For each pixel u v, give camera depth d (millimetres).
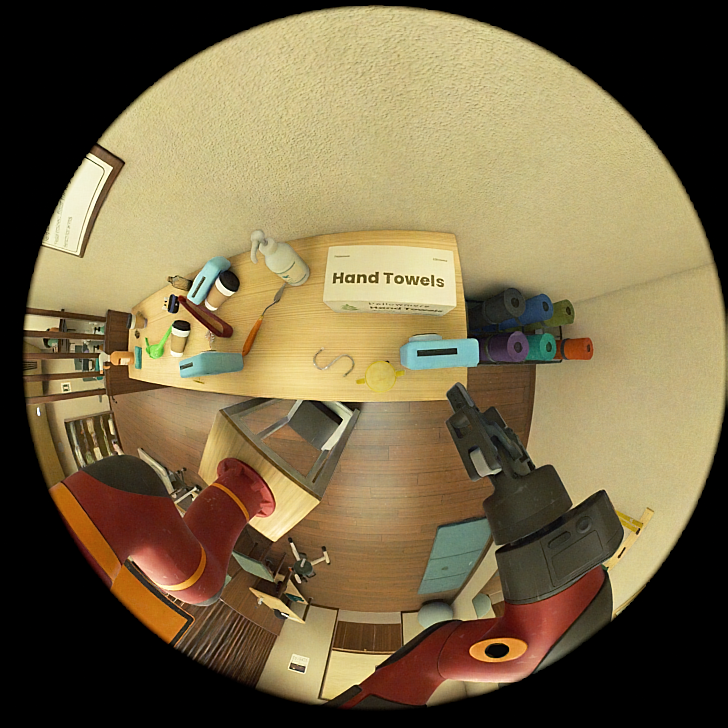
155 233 174
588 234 202
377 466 1194
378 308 345
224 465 358
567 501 65
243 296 399
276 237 373
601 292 445
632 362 309
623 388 357
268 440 1228
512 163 139
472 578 1081
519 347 526
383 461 1192
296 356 394
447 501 1174
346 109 92
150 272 294
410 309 340
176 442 1296
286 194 241
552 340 518
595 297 513
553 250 332
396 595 1207
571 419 700
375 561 1207
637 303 248
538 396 1037
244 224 292
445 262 295
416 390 384
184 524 107
